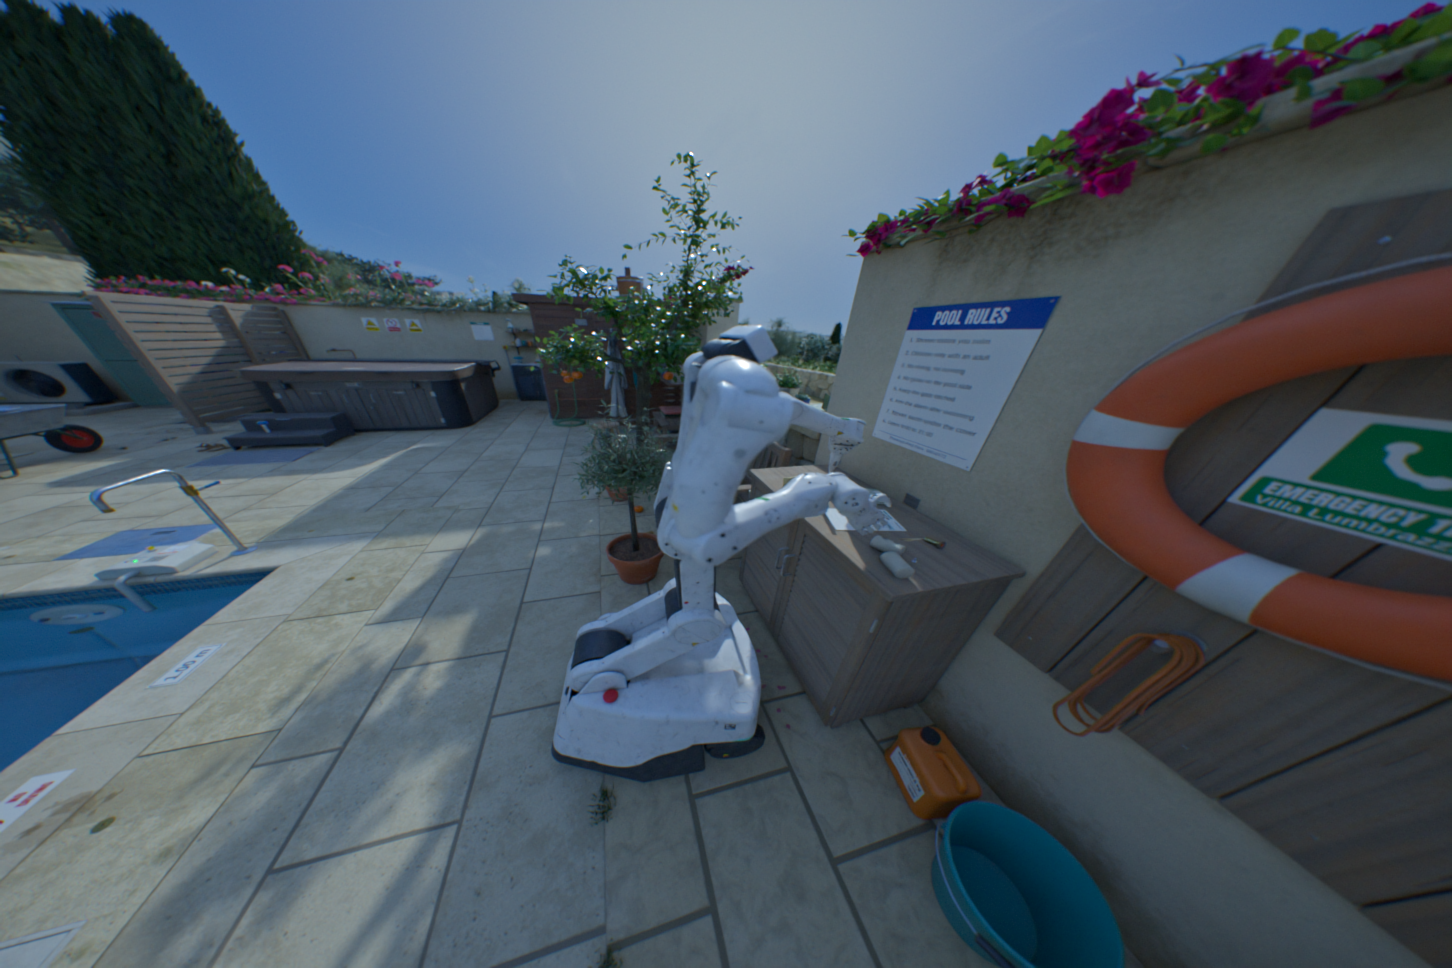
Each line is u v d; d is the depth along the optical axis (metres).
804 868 0.905
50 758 1.086
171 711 1.226
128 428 4.420
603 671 1.008
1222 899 0.658
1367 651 0.436
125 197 7.665
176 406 4.071
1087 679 0.801
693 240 2.217
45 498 2.649
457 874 0.878
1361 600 0.442
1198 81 0.558
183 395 4.151
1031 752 0.954
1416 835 0.474
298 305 5.574
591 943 0.785
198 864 0.882
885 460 1.342
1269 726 0.576
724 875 0.890
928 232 1.043
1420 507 0.449
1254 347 0.486
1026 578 0.917
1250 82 0.471
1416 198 0.432
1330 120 0.451
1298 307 0.462
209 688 1.309
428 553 2.132
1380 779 0.493
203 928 0.789
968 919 0.746
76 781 1.033
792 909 0.840
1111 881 0.817
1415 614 0.410
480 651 1.489
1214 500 0.603
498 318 6.307
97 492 1.528
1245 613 0.518
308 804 1.000
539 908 0.830
